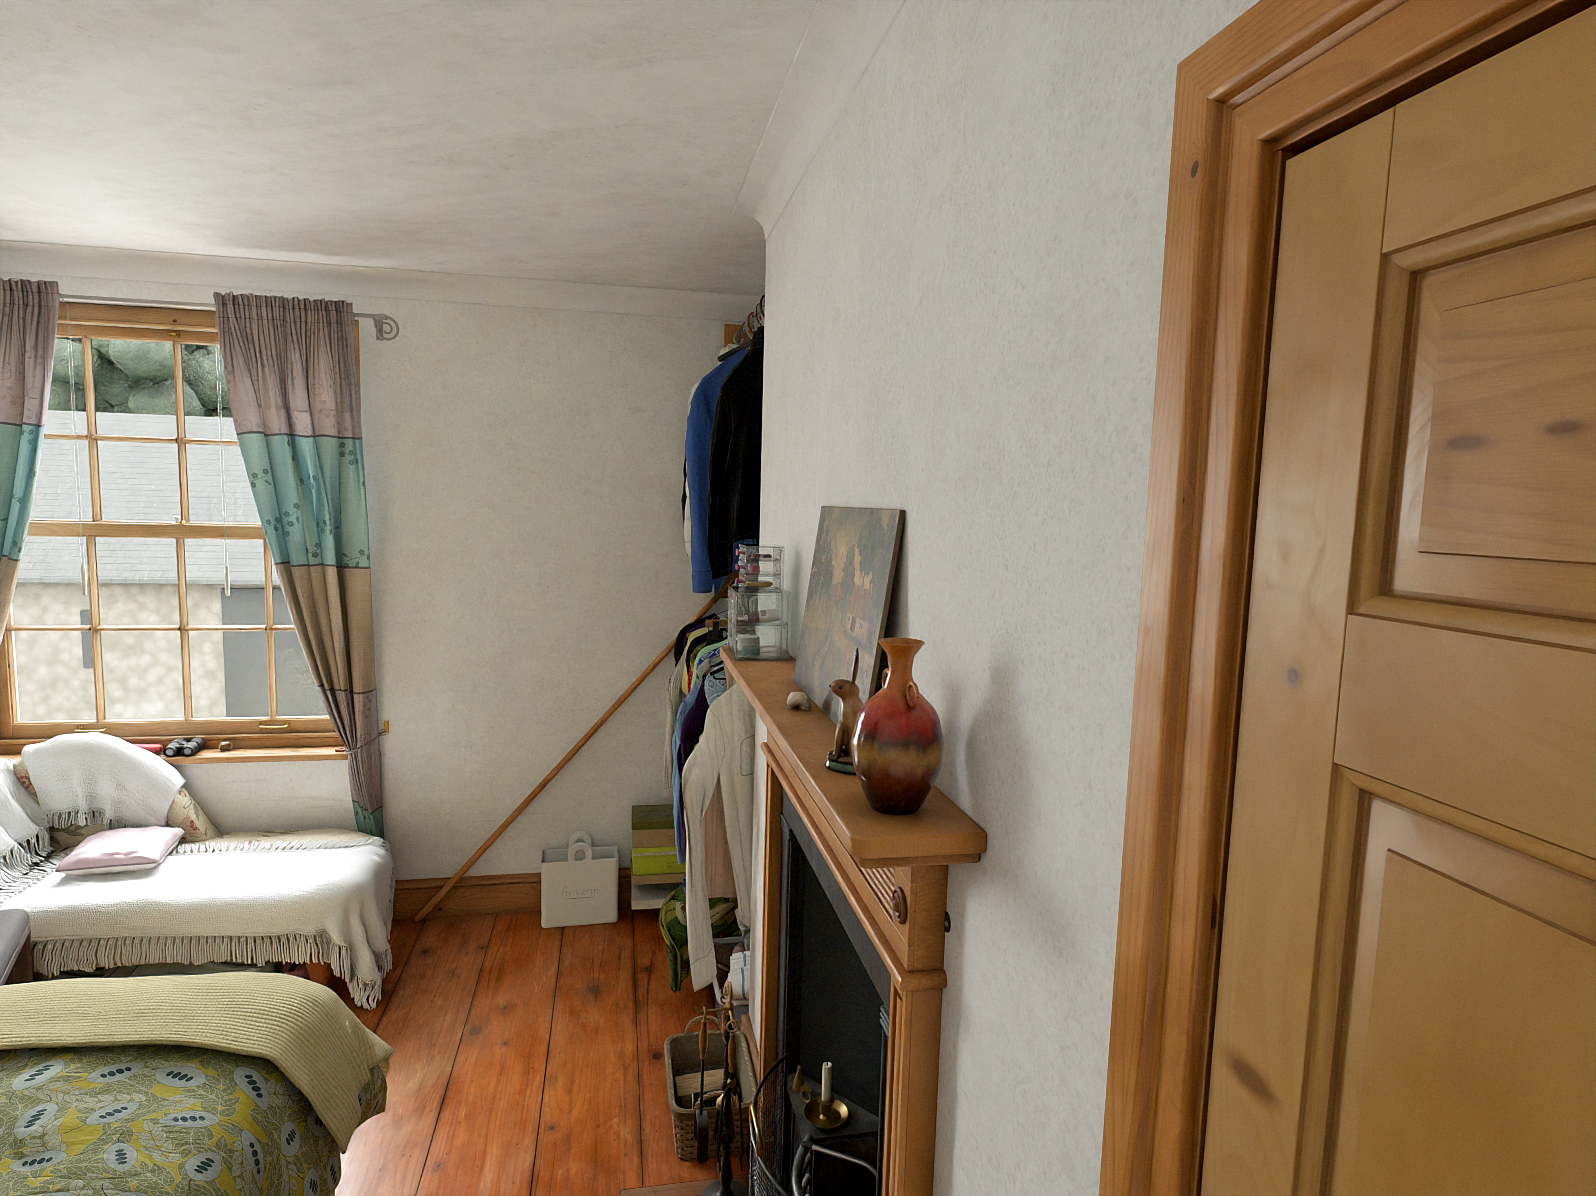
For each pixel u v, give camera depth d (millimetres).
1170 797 665
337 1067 1807
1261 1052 589
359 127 2078
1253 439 600
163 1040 1634
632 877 3687
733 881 2874
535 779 3792
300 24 1624
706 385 3294
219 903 2922
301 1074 1702
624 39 1645
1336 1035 540
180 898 2914
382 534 3565
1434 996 469
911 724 1037
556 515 3688
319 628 3472
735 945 3106
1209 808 629
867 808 1089
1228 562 611
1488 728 438
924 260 1246
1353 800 525
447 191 2502
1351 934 532
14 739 3478
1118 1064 716
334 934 2982
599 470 3702
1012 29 971
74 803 3296
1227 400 609
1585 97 395
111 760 3304
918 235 1271
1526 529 423
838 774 1223
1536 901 422
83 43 1716
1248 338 594
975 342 1067
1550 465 412
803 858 2080
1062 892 852
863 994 1993
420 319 3505
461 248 3081
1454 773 455
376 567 3574
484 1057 2833
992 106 1022
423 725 3678
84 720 3542
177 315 3423
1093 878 797
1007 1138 968
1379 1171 502
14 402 3170
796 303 2136
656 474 3749
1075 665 830
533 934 3635
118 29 1660
